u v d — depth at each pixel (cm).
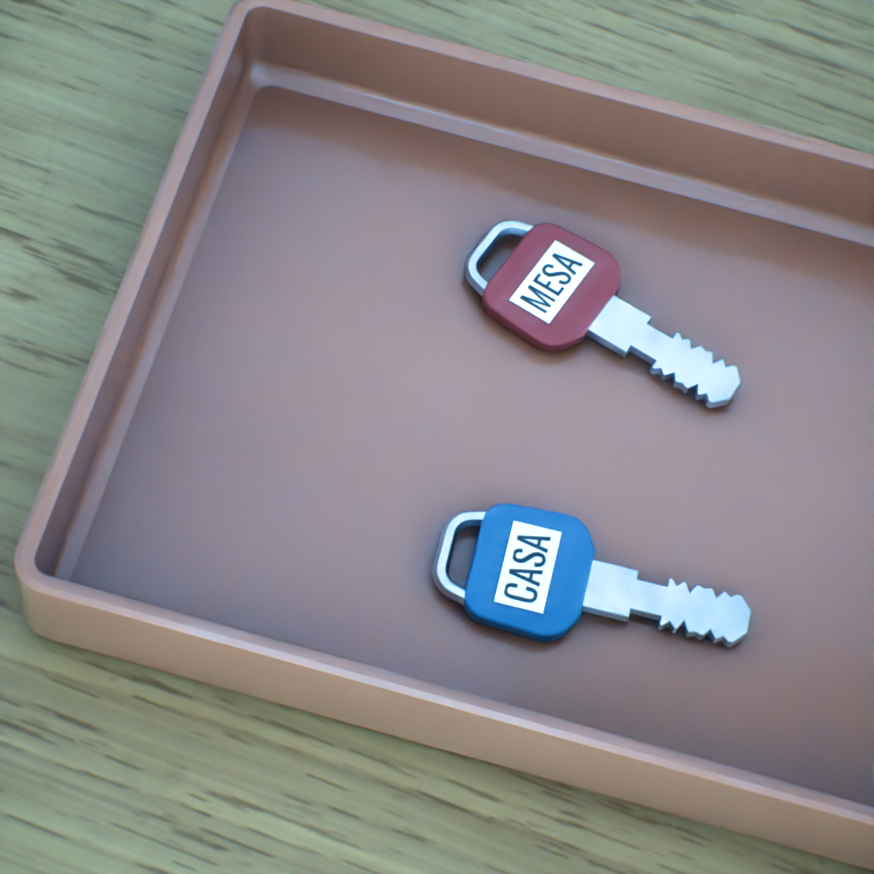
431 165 42.6
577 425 40.4
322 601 38.5
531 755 36.8
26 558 36.3
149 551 38.7
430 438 40.0
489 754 37.2
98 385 37.9
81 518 38.7
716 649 38.7
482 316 41.2
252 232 41.6
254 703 37.9
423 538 39.2
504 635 38.5
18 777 37.0
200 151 40.9
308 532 39.1
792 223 42.7
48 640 38.1
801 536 39.8
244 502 39.2
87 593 36.2
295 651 36.0
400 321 41.0
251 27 42.0
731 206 42.7
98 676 37.9
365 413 40.2
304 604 38.5
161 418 39.8
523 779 37.7
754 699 38.4
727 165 42.1
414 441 40.0
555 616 38.3
